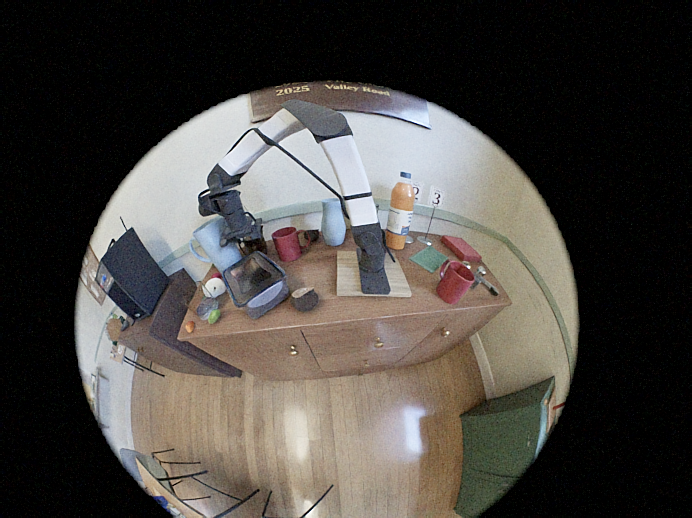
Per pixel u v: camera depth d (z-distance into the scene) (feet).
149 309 1.300
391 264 1.336
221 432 2.760
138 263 0.942
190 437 2.505
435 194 1.052
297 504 1.682
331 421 2.962
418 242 1.662
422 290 1.205
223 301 1.339
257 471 2.226
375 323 1.249
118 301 0.834
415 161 0.908
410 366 3.446
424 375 3.268
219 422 2.916
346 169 0.556
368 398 3.171
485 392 2.580
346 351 1.788
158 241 1.303
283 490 1.944
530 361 1.159
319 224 1.884
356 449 2.547
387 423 2.797
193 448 2.306
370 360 2.266
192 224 1.388
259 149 0.413
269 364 2.077
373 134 0.664
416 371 3.356
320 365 2.252
